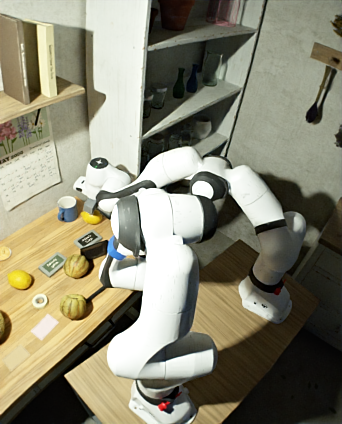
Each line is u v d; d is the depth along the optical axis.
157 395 0.751
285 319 1.158
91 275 1.201
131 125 1.165
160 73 1.587
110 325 1.246
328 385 1.679
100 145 1.357
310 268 1.623
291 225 0.988
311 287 1.682
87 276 1.196
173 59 1.613
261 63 1.662
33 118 1.103
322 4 1.302
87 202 1.236
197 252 2.360
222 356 1.025
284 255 0.905
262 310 1.167
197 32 1.219
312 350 1.859
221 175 0.931
